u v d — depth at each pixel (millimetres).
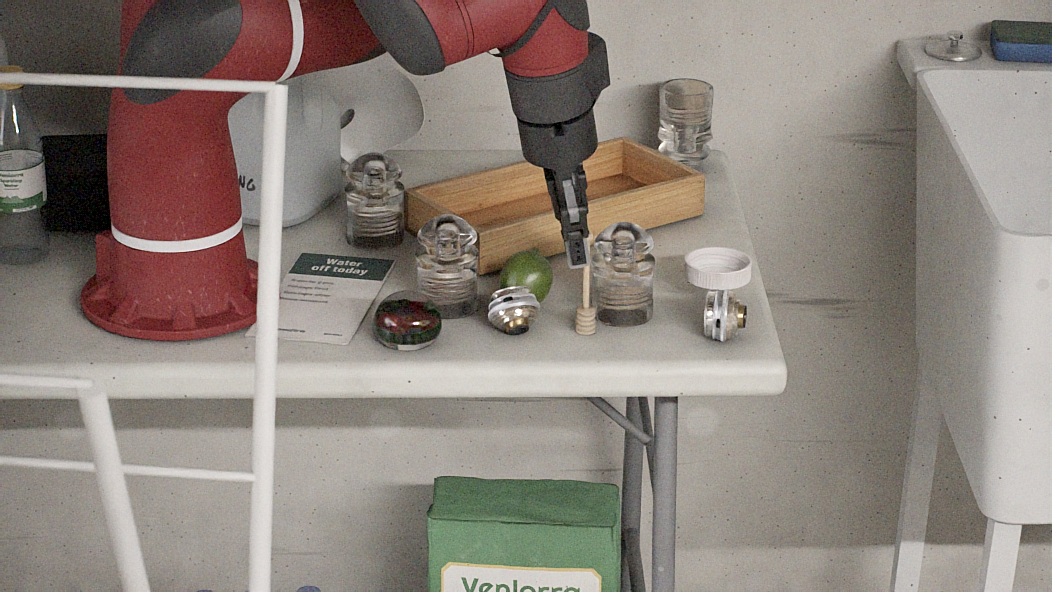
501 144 2996
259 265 1543
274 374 1551
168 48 2315
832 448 3208
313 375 2427
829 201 3056
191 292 2477
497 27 2257
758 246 3077
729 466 3209
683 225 2772
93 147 2696
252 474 1555
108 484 1183
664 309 2566
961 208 2602
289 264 2646
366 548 3228
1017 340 2467
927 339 2873
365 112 2928
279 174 1535
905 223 3076
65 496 3166
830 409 3183
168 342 2462
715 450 3198
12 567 3207
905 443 3212
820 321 3127
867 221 3071
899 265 3100
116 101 2382
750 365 2458
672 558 2642
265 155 1533
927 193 2812
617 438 3181
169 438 3139
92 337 2468
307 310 2534
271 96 1528
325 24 2374
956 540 3281
